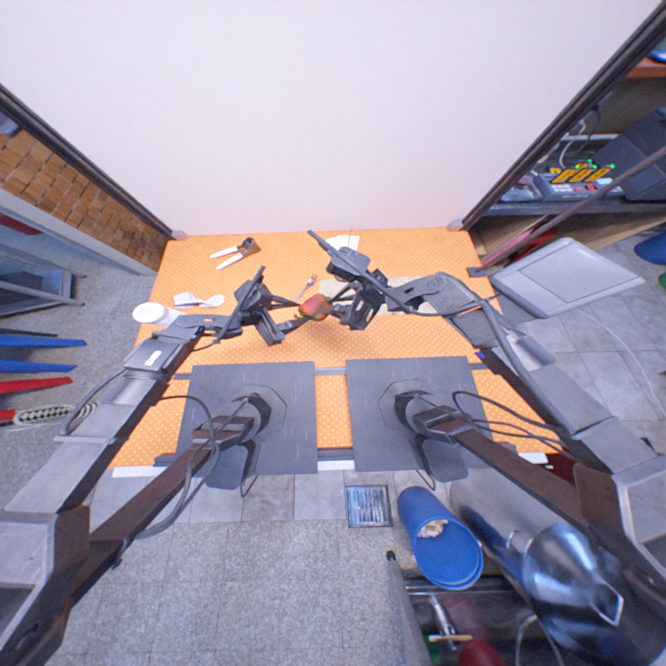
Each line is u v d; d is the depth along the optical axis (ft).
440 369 1.880
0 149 2.825
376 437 1.672
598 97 1.338
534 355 0.565
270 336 1.052
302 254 2.569
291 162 1.790
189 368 2.026
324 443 1.760
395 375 1.864
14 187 2.937
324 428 1.805
